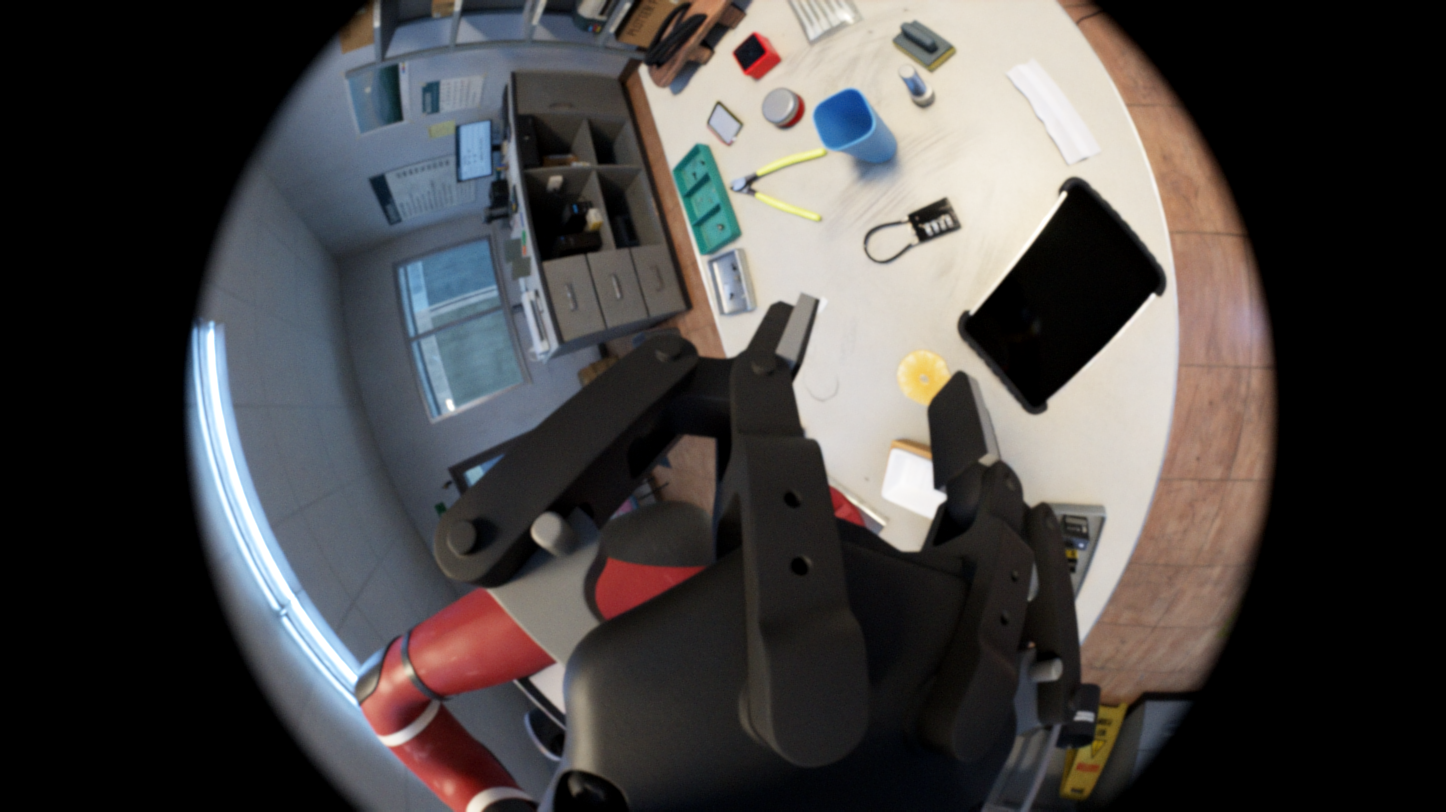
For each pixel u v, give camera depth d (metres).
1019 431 0.279
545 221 1.746
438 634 0.159
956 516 0.069
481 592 0.207
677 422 0.068
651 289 1.673
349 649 0.479
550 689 0.245
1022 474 0.287
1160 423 0.126
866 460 0.475
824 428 0.518
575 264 1.386
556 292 1.337
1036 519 0.053
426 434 2.119
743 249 0.489
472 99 0.936
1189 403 0.263
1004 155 0.175
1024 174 0.170
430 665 0.137
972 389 0.080
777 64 0.281
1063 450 0.237
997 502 0.053
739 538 0.064
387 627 0.886
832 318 0.428
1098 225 0.121
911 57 0.170
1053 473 0.252
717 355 1.937
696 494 2.975
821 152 0.315
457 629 0.169
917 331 0.343
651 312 1.680
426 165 1.207
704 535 0.294
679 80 0.401
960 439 0.076
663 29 0.277
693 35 0.280
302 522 0.545
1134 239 0.094
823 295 0.424
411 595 1.362
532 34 0.556
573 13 0.613
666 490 3.571
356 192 0.866
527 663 0.187
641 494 3.649
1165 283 0.080
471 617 0.182
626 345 2.896
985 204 0.219
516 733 1.359
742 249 0.487
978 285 0.265
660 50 0.308
